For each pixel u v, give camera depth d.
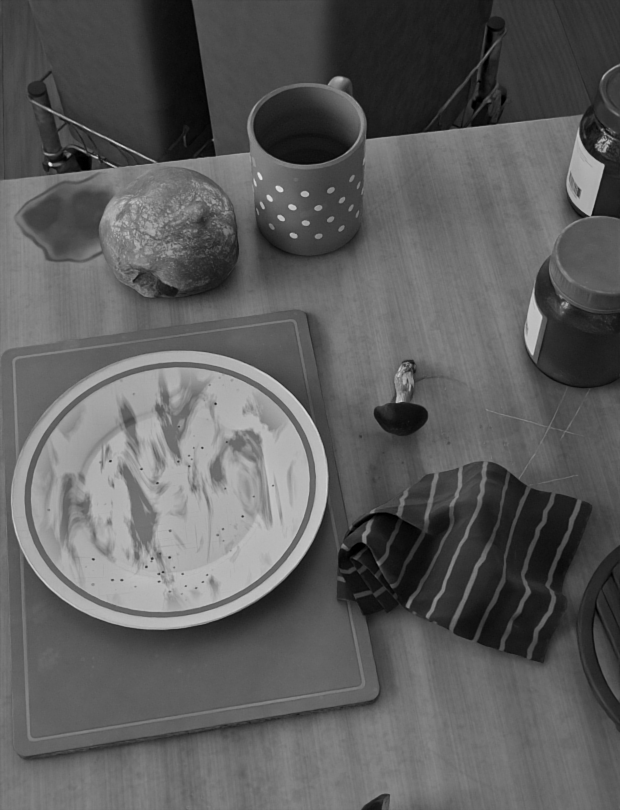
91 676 0.735
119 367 0.828
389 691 0.734
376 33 1.430
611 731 0.720
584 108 2.030
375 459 0.818
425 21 1.537
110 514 0.784
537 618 0.746
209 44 1.474
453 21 1.626
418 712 0.727
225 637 0.747
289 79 1.434
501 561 0.748
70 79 1.706
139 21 1.531
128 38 1.561
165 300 0.890
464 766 0.710
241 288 0.895
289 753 0.715
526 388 0.847
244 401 0.818
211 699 0.726
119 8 1.522
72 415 0.812
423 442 0.825
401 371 0.834
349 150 0.835
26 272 0.904
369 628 0.755
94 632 0.749
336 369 0.857
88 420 0.812
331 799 0.701
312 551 0.776
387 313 0.881
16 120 2.028
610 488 0.805
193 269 0.861
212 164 0.959
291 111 0.886
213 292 0.893
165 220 0.852
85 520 0.782
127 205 0.862
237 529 0.777
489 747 0.716
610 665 0.741
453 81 1.746
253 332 0.866
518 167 0.954
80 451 0.804
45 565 0.753
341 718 0.726
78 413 0.813
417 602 0.754
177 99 1.685
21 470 0.787
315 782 0.706
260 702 0.725
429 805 0.699
